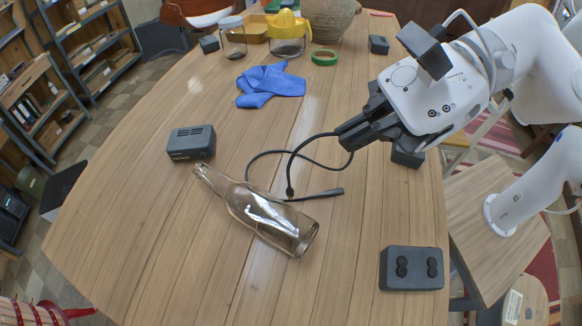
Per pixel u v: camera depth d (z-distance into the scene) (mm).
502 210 378
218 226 328
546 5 1235
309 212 344
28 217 962
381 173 387
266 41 721
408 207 344
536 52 130
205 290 267
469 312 730
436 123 180
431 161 402
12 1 510
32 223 940
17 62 873
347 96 520
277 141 433
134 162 404
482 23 1890
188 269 284
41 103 1226
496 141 1416
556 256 793
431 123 182
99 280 252
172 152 376
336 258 299
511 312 517
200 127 407
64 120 1474
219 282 276
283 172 390
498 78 157
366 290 269
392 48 706
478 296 326
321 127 456
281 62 585
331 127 456
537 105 160
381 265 277
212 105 506
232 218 337
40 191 1040
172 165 399
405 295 259
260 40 693
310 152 416
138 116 495
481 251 376
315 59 602
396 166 396
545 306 477
